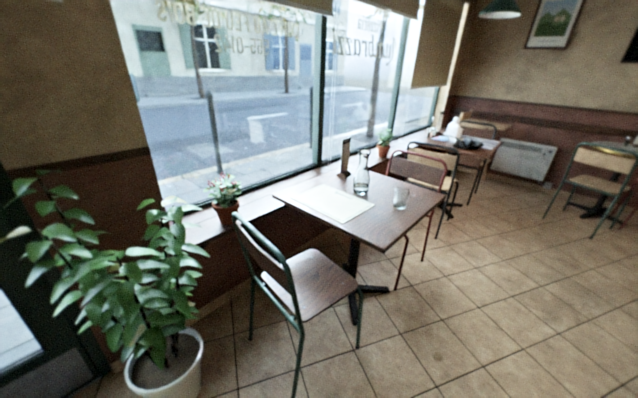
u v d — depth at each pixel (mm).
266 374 1333
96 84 916
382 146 2420
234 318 1613
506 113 3485
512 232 2595
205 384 1281
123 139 1025
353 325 1602
